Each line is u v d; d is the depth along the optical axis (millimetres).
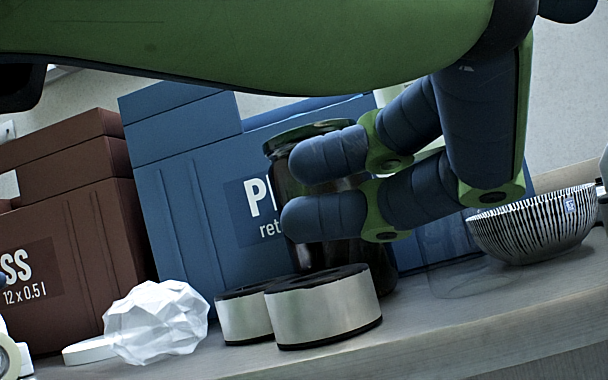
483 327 277
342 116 558
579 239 387
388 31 59
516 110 93
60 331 624
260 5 51
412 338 286
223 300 403
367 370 290
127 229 616
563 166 837
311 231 158
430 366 282
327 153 157
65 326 623
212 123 588
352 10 55
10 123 1060
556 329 269
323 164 157
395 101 146
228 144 583
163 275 595
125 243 610
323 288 323
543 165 844
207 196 586
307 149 159
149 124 605
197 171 590
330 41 56
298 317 325
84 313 618
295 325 327
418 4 59
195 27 51
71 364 505
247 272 574
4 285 422
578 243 394
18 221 642
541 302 272
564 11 130
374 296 344
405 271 543
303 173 160
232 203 580
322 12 54
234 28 52
